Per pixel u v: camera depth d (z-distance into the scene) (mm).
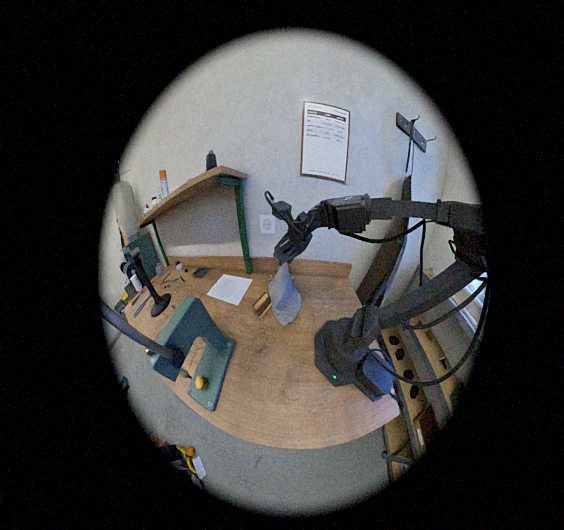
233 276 561
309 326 366
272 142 310
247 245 518
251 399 180
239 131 268
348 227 138
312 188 408
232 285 503
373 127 215
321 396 196
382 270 449
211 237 531
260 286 516
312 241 533
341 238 513
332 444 103
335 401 182
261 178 390
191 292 424
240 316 374
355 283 653
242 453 281
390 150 246
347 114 211
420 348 310
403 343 603
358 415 142
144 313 216
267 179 393
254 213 471
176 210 415
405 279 613
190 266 619
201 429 296
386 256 417
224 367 215
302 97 197
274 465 255
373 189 367
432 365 190
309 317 396
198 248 568
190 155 271
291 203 447
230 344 269
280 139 304
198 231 506
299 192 420
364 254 545
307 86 164
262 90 171
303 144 309
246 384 207
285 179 394
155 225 408
